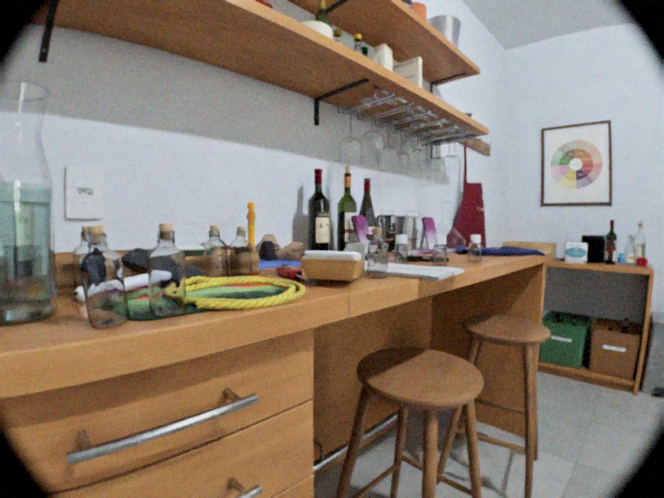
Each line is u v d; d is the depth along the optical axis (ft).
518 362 4.961
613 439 4.496
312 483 1.669
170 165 2.853
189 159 2.967
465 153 6.513
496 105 8.118
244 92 3.308
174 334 1.061
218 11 2.204
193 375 1.209
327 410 4.284
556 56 7.702
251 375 1.387
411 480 4.098
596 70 7.064
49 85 2.150
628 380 5.901
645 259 5.846
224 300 1.301
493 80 7.961
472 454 2.799
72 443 0.919
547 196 8.119
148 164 2.722
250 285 1.775
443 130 4.796
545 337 3.594
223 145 3.190
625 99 6.676
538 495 3.622
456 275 2.467
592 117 7.255
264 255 3.266
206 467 1.251
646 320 5.653
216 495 1.282
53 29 2.096
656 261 6.440
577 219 7.660
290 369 1.533
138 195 2.683
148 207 2.746
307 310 1.458
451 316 5.784
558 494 3.575
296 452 1.582
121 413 1.031
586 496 3.418
